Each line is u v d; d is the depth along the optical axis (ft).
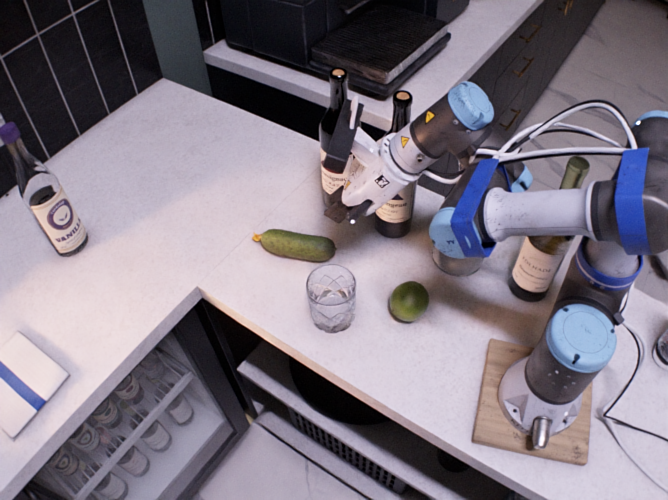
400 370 2.685
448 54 4.621
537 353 2.136
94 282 3.075
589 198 1.587
